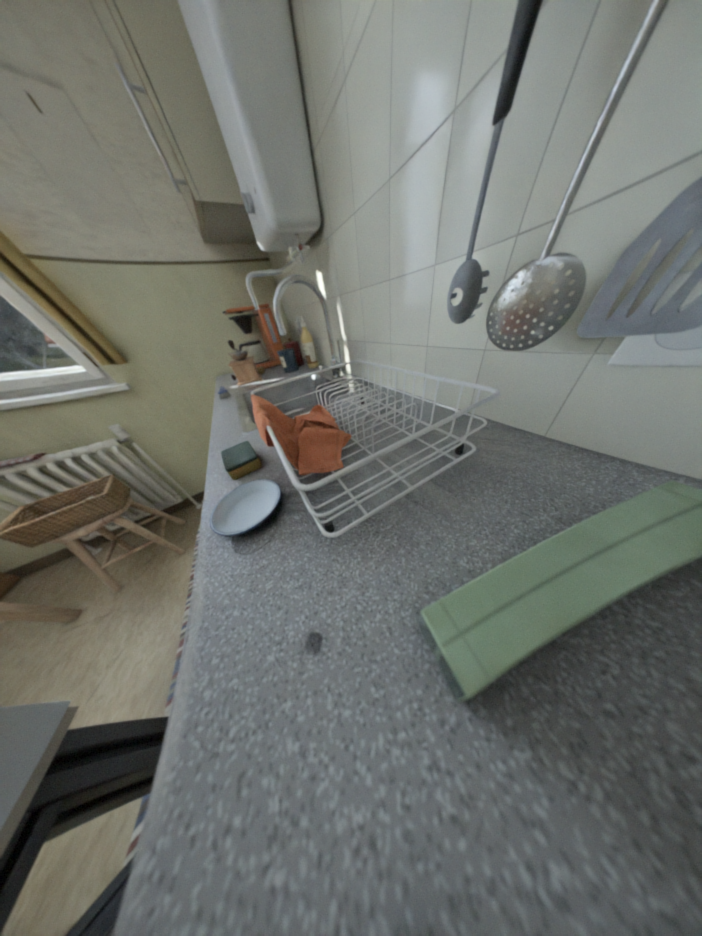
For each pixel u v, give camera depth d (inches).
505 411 16.26
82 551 42.49
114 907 19.65
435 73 13.32
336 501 12.76
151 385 48.97
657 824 5.03
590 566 6.76
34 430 44.62
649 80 8.87
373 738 5.85
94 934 19.32
